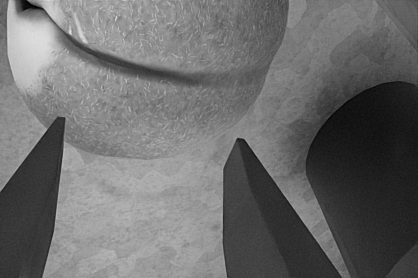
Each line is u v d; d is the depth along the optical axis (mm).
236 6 96
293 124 221
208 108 107
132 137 107
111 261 237
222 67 101
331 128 222
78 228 215
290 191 250
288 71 201
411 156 186
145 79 99
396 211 178
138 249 238
